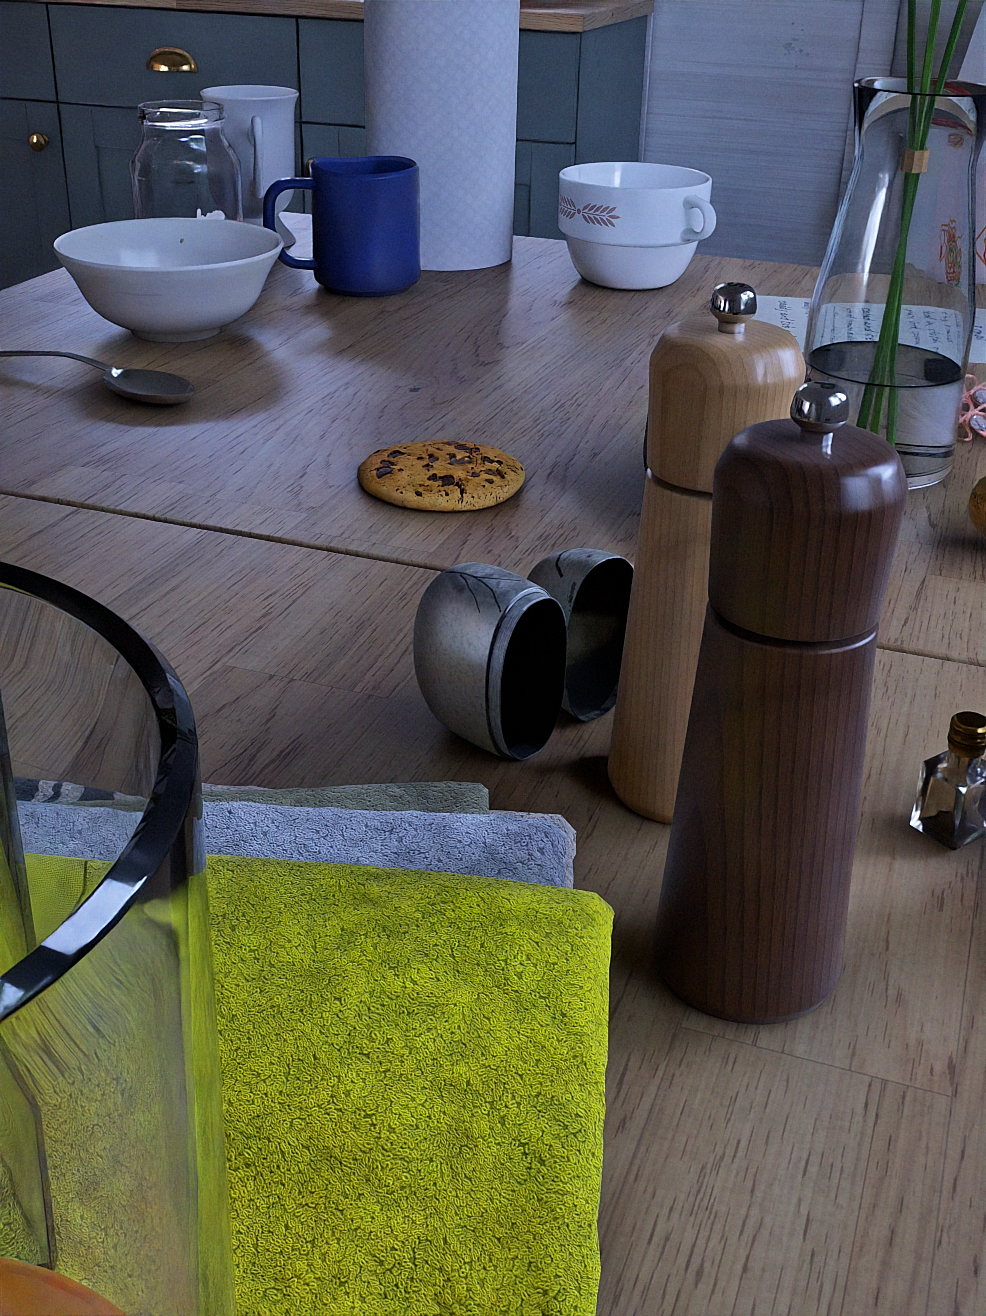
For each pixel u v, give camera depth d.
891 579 0.686
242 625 0.629
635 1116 0.385
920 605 0.662
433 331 1.040
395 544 0.708
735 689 0.375
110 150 2.716
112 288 0.950
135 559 0.686
